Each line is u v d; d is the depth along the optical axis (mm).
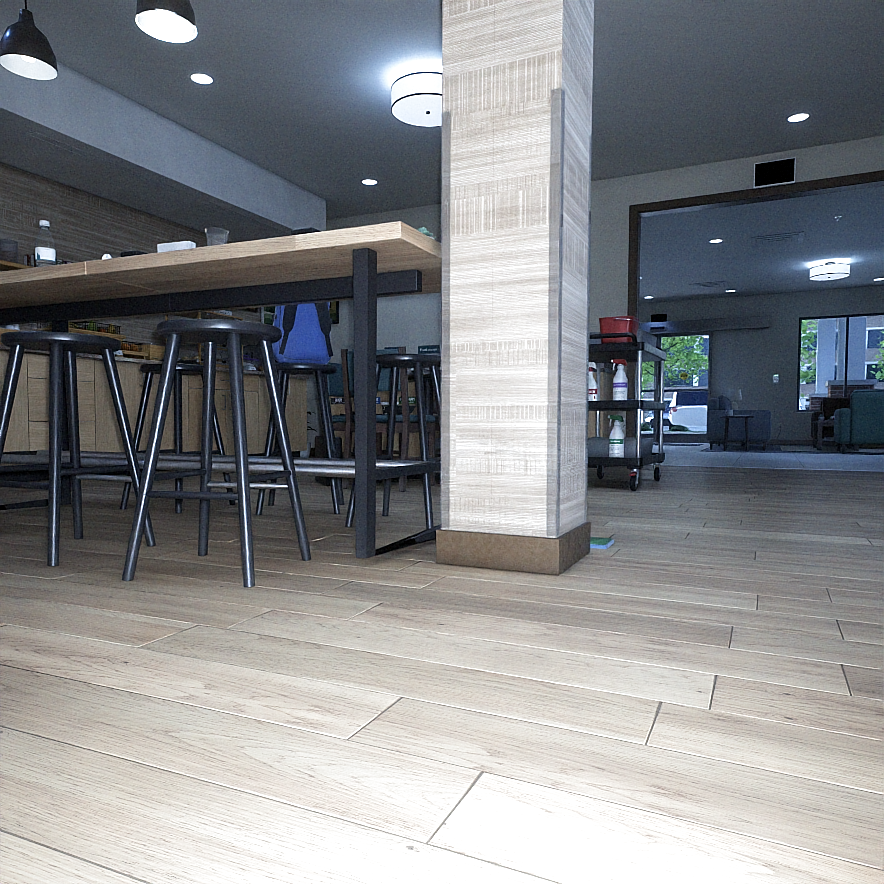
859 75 4797
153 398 5627
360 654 1250
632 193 6629
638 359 4172
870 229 8569
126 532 2617
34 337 2063
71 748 902
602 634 1372
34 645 1310
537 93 1883
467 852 683
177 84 4899
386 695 1064
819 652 1280
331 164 6355
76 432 2391
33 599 1645
